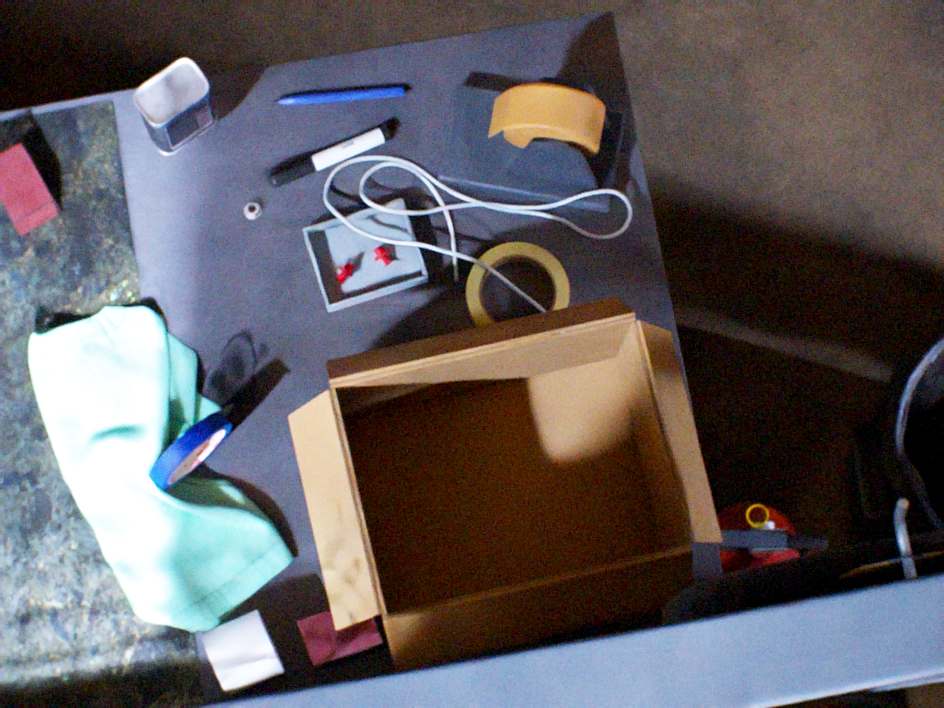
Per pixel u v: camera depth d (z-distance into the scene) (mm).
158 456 2249
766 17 3346
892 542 1694
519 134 2229
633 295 2341
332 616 2222
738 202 3291
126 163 2356
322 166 2347
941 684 3166
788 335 3256
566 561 2284
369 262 2339
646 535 2291
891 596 738
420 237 2348
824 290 3270
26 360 2312
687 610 1777
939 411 3215
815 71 3332
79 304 2325
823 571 1685
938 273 3278
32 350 2283
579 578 2081
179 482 2286
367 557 2083
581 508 2295
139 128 2364
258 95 2373
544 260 2322
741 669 732
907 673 733
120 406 2284
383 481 2296
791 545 2725
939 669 734
